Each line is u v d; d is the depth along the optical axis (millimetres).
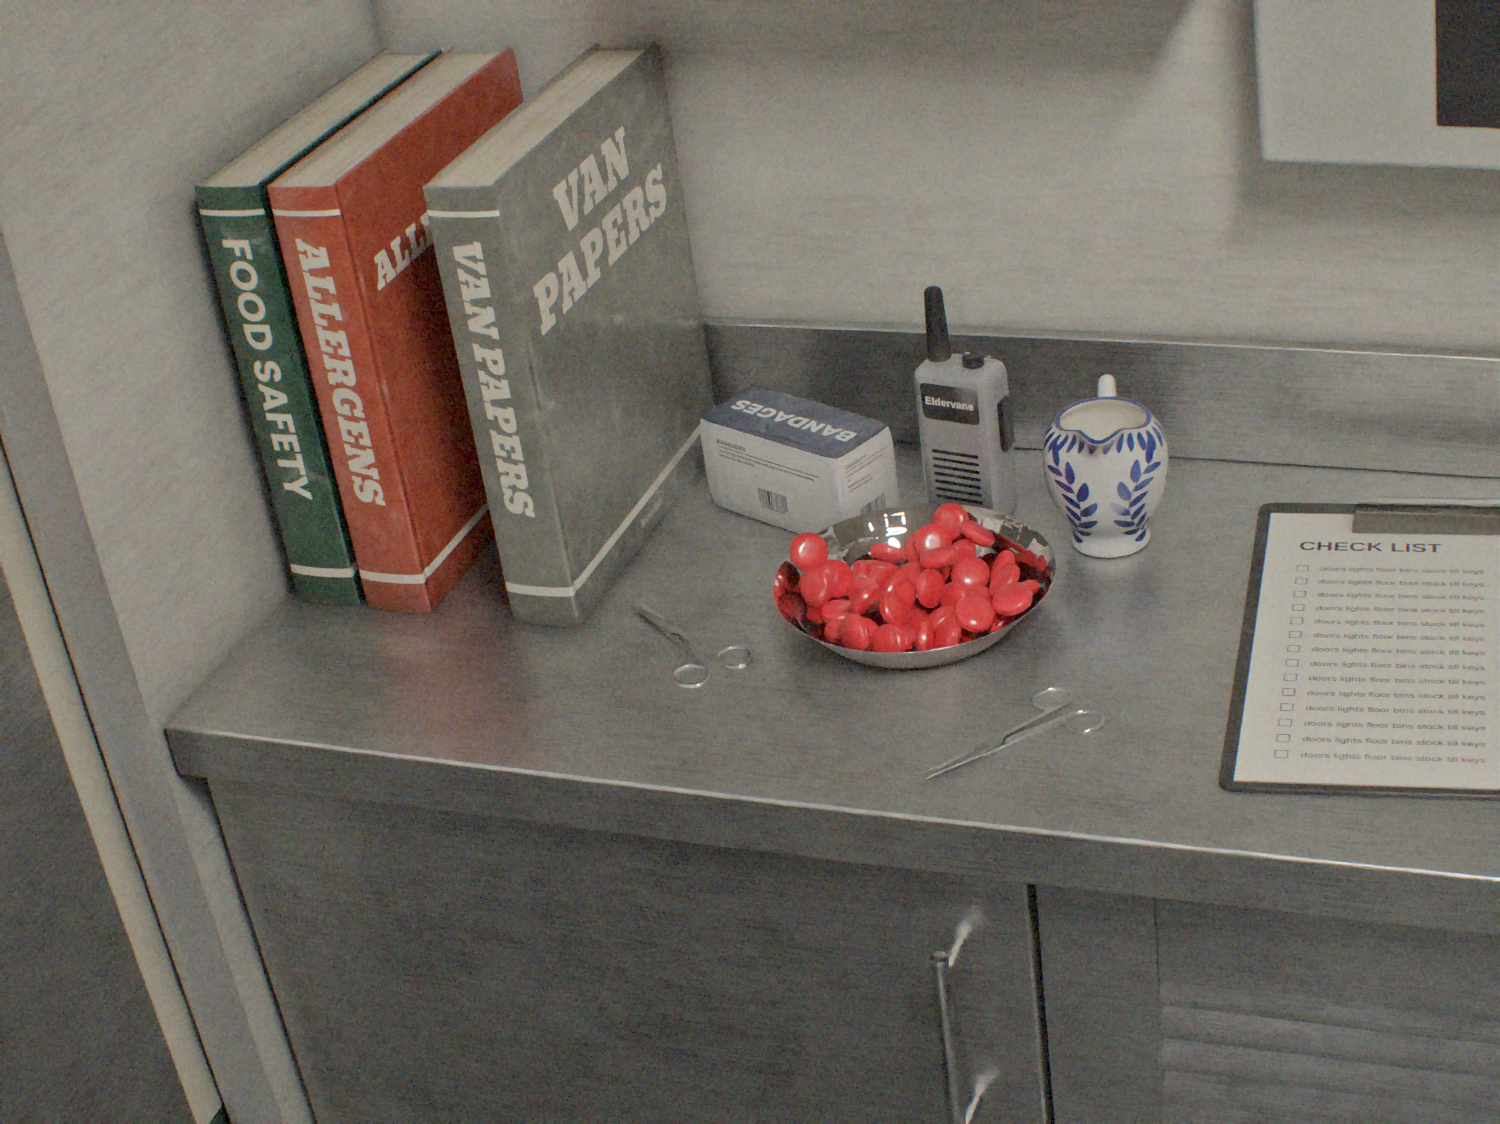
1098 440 1457
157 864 1494
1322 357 1550
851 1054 1463
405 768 1441
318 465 1546
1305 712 1343
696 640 1507
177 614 1518
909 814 1319
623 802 1389
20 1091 1392
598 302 1529
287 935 1599
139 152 1440
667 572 1586
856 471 1563
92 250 1404
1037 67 1528
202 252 1513
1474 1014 1275
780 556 1585
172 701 1519
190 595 1530
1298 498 1561
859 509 1576
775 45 1587
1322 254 1525
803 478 1575
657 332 1619
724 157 1647
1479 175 1457
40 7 1336
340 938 1580
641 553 1613
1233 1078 1366
